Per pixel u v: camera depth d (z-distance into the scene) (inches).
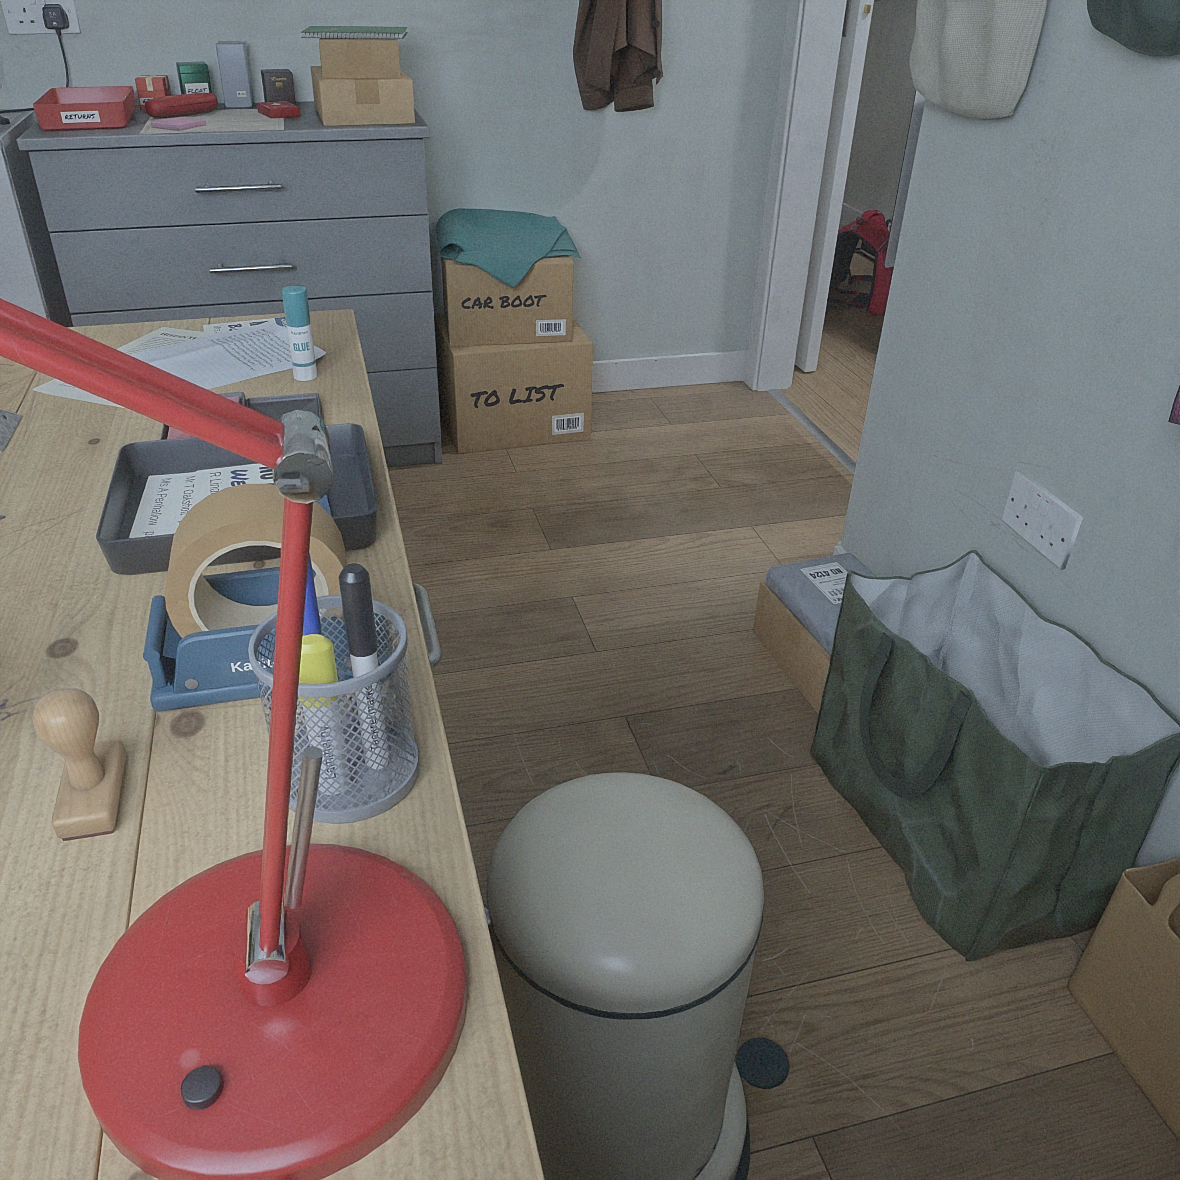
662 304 112.80
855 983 52.15
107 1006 17.08
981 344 61.07
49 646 26.54
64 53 85.16
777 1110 46.42
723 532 90.37
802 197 105.93
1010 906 50.10
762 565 85.90
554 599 80.92
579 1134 36.67
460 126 97.22
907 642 54.19
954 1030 49.99
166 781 22.56
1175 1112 45.40
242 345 44.70
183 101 82.58
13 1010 17.73
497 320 97.28
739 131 104.33
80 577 29.30
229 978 17.45
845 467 101.76
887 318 70.89
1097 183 50.38
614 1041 32.94
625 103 96.61
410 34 91.77
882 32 164.35
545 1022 33.73
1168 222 46.47
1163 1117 46.11
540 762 65.34
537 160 100.81
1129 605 51.94
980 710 48.68
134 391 10.98
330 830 21.48
